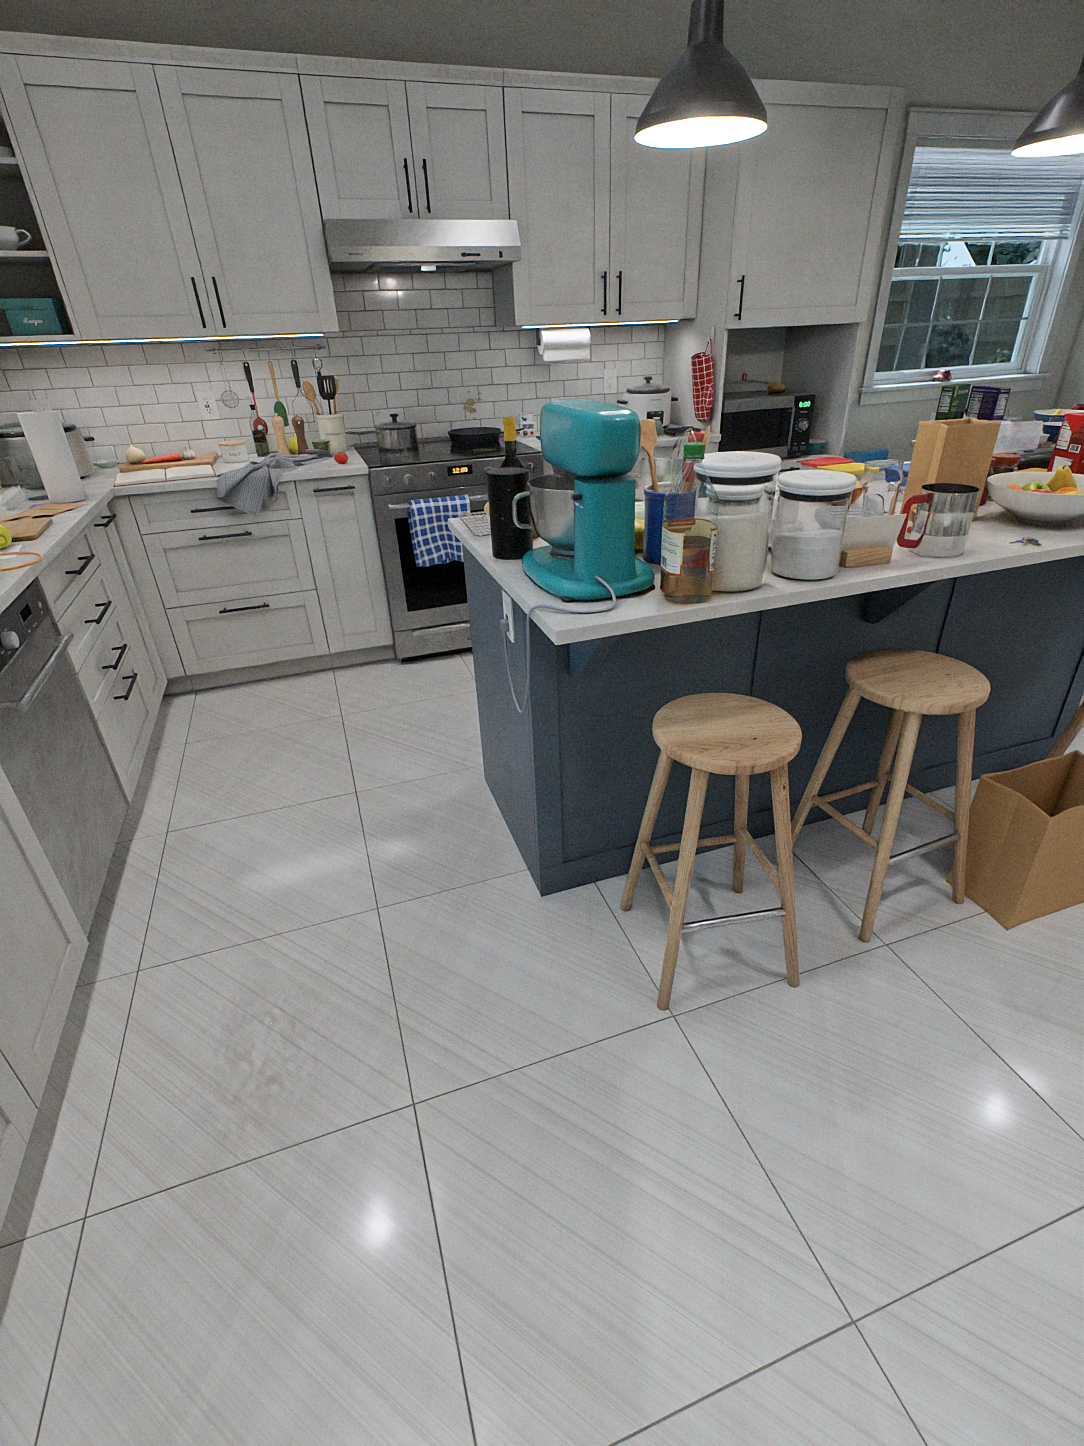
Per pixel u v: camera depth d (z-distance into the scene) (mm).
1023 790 1893
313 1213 1295
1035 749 2441
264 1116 1457
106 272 2624
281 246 2756
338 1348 1125
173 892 2052
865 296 3332
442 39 2886
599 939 1840
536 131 2859
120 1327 1160
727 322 3175
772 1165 1341
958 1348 1101
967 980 1694
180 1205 1316
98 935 1915
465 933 1874
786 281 3185
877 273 3936
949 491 1619
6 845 1460
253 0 2663
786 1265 1202
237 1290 1197
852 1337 1116
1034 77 3738
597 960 1780
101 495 2542
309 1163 1372
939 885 1974
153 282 2680
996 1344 1105
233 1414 1063
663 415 3566
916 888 1966
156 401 3109
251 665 3231
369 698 3091
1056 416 4029
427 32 2862
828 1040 1565
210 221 2649
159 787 2534
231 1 2645
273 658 3185
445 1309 1163
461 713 2944
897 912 1890
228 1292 1195
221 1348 1131
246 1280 1209
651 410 3545
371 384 3352
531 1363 1101
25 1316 1178
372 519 3052
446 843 2204
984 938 1804
